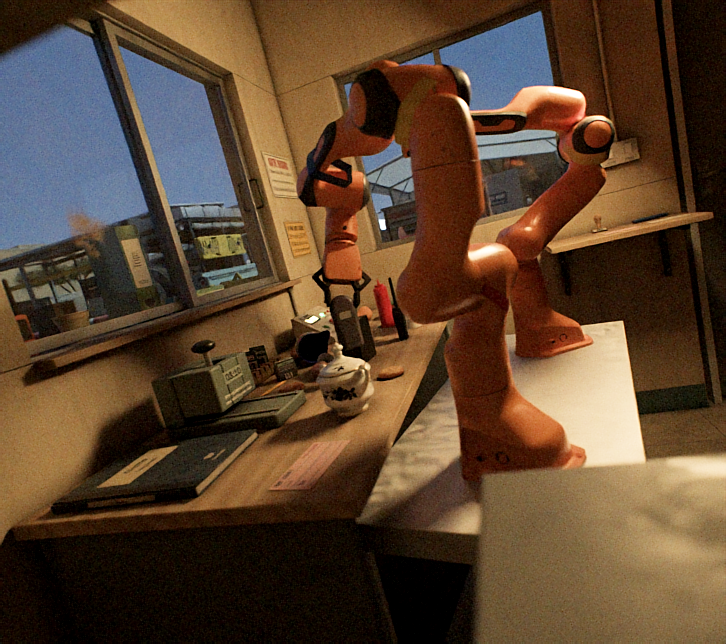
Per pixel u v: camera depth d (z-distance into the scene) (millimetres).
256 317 1697
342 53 2136
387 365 1222
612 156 1908
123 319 1233
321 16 2124
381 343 1512
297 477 703
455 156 687
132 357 1121
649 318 2043
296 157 2303
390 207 4501
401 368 1111
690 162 1946
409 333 1557
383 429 807
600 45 1852
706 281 2027
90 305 15353
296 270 2100
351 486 638
